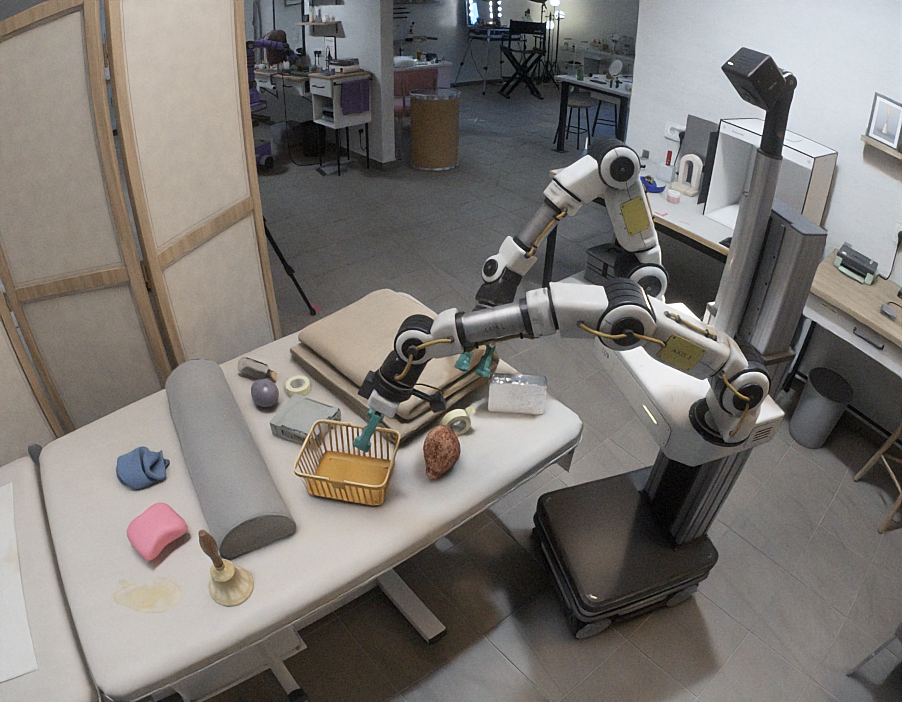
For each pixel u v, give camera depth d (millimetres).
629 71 7134
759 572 1569
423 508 983
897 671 1136
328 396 1216
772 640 1356
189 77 1116
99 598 764
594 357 2501
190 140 1202
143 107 1023
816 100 1702
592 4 7537
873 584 1443
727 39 1896
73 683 622
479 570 1639
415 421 1096
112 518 910
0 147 891
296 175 4448
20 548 809
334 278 3028
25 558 794
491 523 1784
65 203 1034
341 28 4141
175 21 997
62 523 877
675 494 1391
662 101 2325
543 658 1394
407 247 3330
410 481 1033
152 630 736
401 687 1320
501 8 7522
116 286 1197
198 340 1449
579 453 2035
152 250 1189
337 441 1056
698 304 2370
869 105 1509
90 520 897
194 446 987
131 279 1188
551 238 2456
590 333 807
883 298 1582
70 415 1390
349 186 4191
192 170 1244
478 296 1104
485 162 4701
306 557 888
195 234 1318
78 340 1255
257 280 1634
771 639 1359
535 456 1098
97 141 974
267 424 1141
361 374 1147
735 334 1089
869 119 1513
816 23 1521
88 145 972
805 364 2237
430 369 1148
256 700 1247
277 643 1246
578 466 1984
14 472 959
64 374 1304
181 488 987
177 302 1333
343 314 1306
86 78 878
